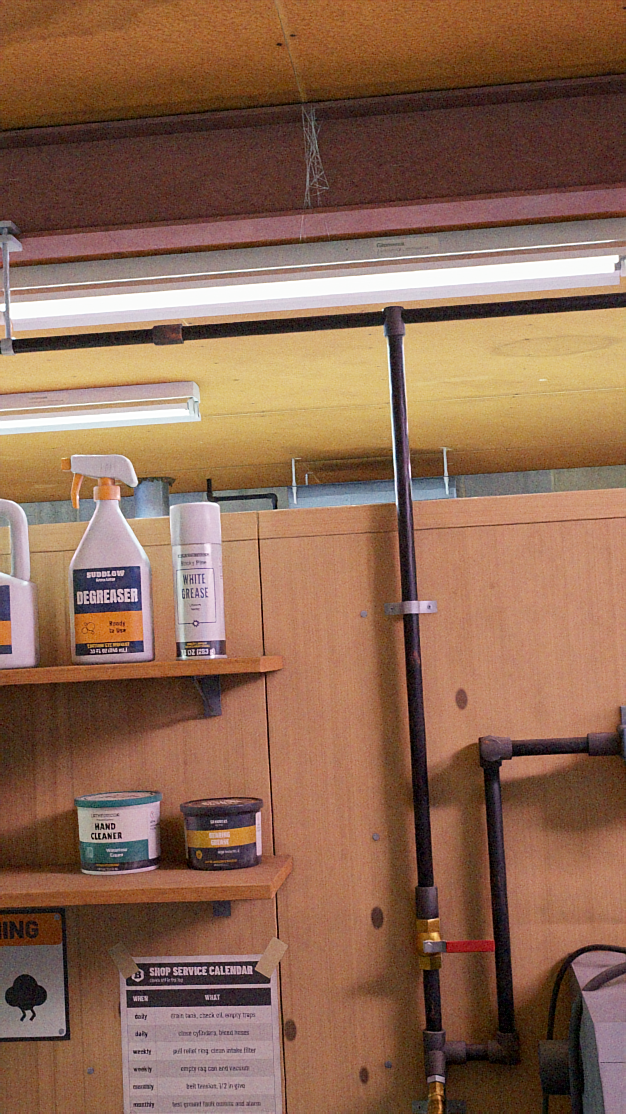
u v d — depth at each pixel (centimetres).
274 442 501.1
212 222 191.5
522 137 192.4
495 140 192.7
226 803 178.3
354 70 181.6
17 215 199.5
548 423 489.7
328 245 256.7
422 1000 181.5
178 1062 184.3
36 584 190.8
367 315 185.1
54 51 171.4
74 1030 186.2
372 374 385.1
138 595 175.0
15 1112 186.3
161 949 185.6
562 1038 179.3
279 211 195.4
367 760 184.3
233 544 188.2
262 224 193.5
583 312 324.2
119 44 170.3
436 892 179.5
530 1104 179.2
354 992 182.5
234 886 163.2
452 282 260.8
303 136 195.7
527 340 351.5
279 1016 183.4
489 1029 180.4
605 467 623.5
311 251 256.7
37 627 180.2
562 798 181.3
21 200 199.6
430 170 193.5
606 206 193.4
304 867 184.3
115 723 188.3
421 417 462.6
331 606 186.2
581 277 265.0
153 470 559.4
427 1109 180.3
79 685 189.2
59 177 199.2
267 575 187.4
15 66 175.1
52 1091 186.0
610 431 516.7
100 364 353.9
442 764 183.2
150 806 177.9
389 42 173.7
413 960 182.0
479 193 192.5
